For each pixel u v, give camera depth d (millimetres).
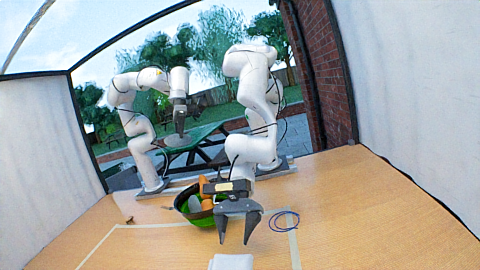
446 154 348
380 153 762
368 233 417
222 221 470
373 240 388
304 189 732
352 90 893
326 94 1984
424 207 392
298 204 653
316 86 2321
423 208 392
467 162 266
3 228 370
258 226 601
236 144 509
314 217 561
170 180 1118
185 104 676
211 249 542
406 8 353
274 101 887
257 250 497
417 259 270
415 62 404
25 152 642
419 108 439
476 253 162
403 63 471
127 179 1876
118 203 1027
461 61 237
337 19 821
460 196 288
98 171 1175
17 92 610
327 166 847
